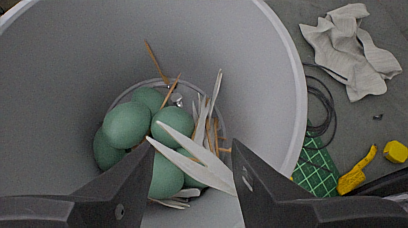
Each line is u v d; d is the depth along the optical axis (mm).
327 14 466
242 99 296
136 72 383
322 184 388
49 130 243
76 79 287
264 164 97
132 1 243
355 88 423
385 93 445
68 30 228
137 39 310
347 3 507
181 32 296
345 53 462
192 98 415
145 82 414
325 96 430
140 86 417
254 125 258
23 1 180
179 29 291
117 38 292
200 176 115
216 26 255
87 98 328
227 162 342
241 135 306
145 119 313
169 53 347
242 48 246
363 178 381
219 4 223
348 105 433
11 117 186
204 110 371
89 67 298
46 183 196
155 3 250
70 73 270
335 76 436
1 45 175
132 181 90
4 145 172
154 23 285
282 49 182
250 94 269
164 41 321
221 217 177
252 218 93
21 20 181
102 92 359
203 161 118
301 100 163
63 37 228
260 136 231
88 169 310
